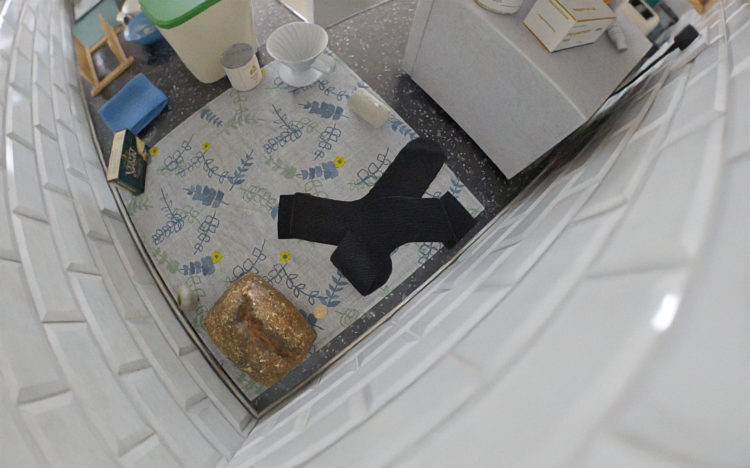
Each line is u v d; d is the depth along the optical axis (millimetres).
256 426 405
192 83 578
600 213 205
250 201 538
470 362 173
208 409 361
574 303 132
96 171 473
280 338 422
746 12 113
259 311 426
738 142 82
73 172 382
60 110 398
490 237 488
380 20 656
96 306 284
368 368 314
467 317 239
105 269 350
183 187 531
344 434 200
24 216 217
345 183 561
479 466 84
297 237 519
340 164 568
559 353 109
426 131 600
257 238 527
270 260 521
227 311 423
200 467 251
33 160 265
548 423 80
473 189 584
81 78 559
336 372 407
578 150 489
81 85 552
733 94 104
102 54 579
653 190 144
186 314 486
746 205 60
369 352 382
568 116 366
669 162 146
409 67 585
